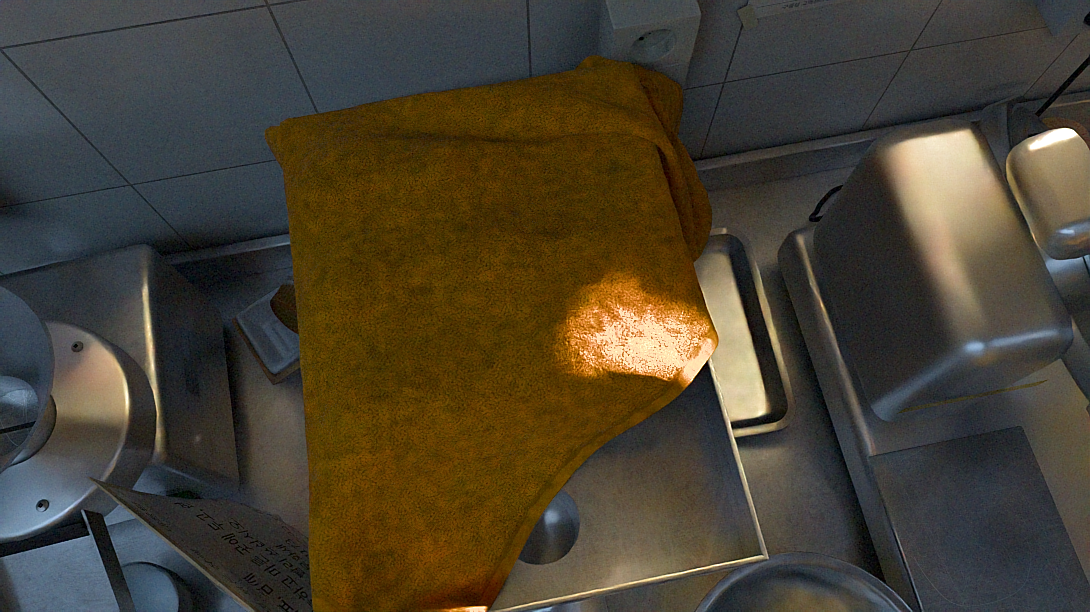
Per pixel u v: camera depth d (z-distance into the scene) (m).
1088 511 0.772
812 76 0.842
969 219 0.648
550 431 0.538
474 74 0.732
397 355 0.518
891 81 0.881
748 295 0.939
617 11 0.655
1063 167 0.542
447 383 0.510
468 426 0.515
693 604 0.824
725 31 0.746
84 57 0.623
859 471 0.814
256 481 0.876
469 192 0.565
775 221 0.985
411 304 0.532
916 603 0.748
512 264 0.538
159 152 0.747
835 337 0.840
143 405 0.673
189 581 0.839
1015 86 0.943
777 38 0.771
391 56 0.689
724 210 0.992
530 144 0.596
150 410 0.684
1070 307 0.672
